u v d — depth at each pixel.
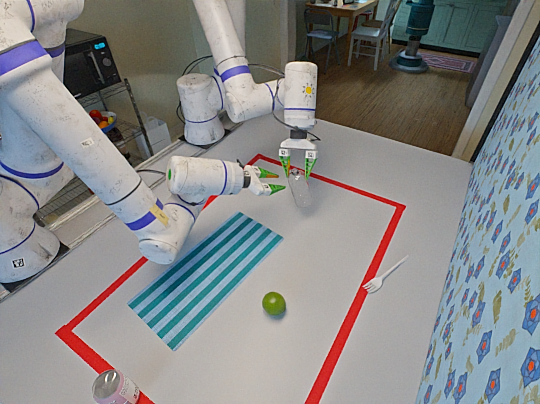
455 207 1.177
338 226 1.109
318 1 4.283
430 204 1.190
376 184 1.279
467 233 0.899
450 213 1.153
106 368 0.763
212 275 0.961
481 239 0.712
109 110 2.398
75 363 0.772
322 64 4.504
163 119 2.883
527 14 1.525
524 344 0.342
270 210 1.172
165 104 2.839
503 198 0.665
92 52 1.748
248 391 0.725
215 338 0.818
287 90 0.921
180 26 2.665
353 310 0.874
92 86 1.814
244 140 1.536
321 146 1.491
